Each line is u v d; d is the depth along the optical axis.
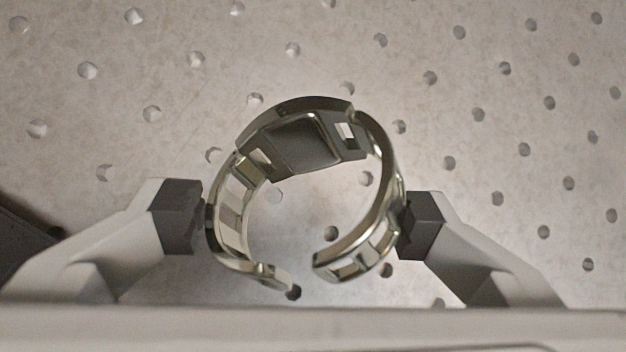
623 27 0.272
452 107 0.238
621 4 0.273
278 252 0.209
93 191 0.193
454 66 0.241
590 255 0.249
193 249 0.087
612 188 0.257
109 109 0.198
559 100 0.255
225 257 0.082
